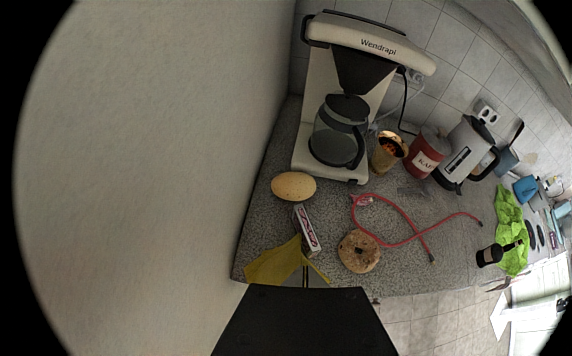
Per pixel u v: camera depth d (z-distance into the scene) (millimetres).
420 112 588
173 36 76
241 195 336
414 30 347
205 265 203
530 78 248
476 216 448
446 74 426
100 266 51
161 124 98
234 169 275
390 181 475
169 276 123
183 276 147
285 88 574
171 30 71
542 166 513
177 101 109
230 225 294
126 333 56
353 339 62
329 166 425
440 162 427
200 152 164
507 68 287
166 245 121
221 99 180
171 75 92
